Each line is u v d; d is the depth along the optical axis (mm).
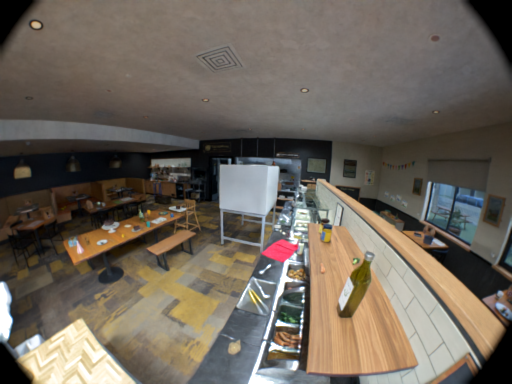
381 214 4137
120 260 2251
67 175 3804
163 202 6345
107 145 3807
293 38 865
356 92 1536
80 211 3921
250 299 982
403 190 3273
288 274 1367
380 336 267
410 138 2676
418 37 378
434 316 164
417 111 1383
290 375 379
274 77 1555
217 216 5308
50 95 808
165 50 948
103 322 986
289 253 1616
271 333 626
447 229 1593
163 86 1644
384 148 4424
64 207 3165
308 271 1037
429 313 186
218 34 850
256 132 5020
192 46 965
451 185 1501
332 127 3447
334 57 999
